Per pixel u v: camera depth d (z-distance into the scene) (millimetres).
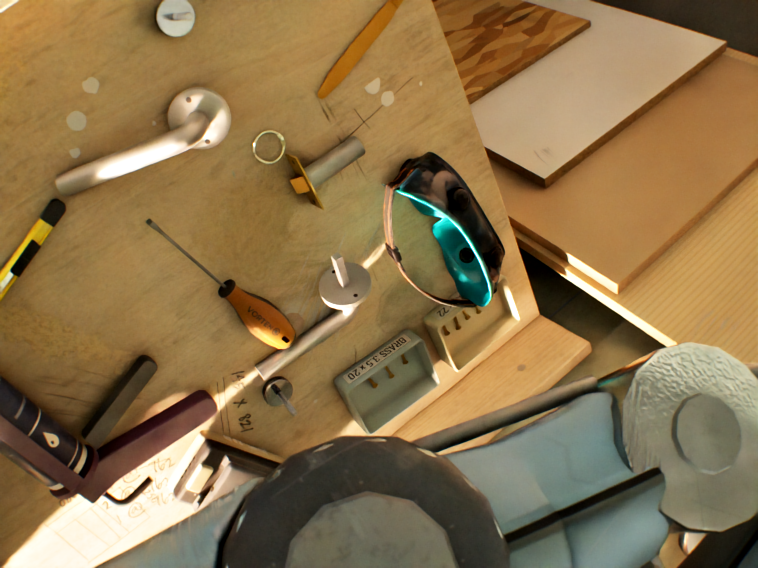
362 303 679
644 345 741
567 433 58
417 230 682
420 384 744
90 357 550
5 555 569
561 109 947
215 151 545
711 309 689
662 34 1016
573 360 752
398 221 666
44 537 585
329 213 622
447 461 51
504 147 922
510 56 1064
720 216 773
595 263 757
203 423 604
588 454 57
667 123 890
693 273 728
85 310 534
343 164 587
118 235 527
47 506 576
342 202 625
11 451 490
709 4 1130
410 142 640
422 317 728
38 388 535
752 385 60
